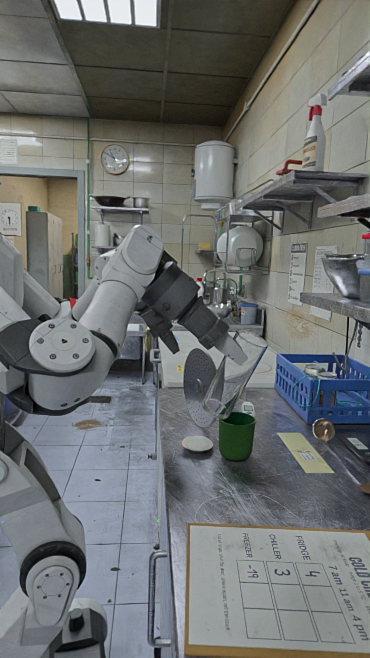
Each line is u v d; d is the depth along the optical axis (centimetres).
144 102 370.6
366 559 61.3
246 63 289.7
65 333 51.7
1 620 97.2
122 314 61.2
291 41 217.8
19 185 565.4
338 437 104.9
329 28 174.2
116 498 223.1
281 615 51.1
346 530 67.9
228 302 319.3
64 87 343.0
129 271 64.1
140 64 296.7
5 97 370.0
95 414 338.7
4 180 507.2
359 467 89.9
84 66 303.4
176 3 223.9
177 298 69.9
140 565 175.5
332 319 165.7
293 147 215.5
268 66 265.4
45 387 52.2
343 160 159.1
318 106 140.7
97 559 178.0
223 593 54.1
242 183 334.0
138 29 250.9
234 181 366.1
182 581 56.6
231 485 81.0
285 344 221.7
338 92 111.4
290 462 91.0
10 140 415.3
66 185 723.5
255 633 48.5
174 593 54.6
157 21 240.4
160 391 135.7
